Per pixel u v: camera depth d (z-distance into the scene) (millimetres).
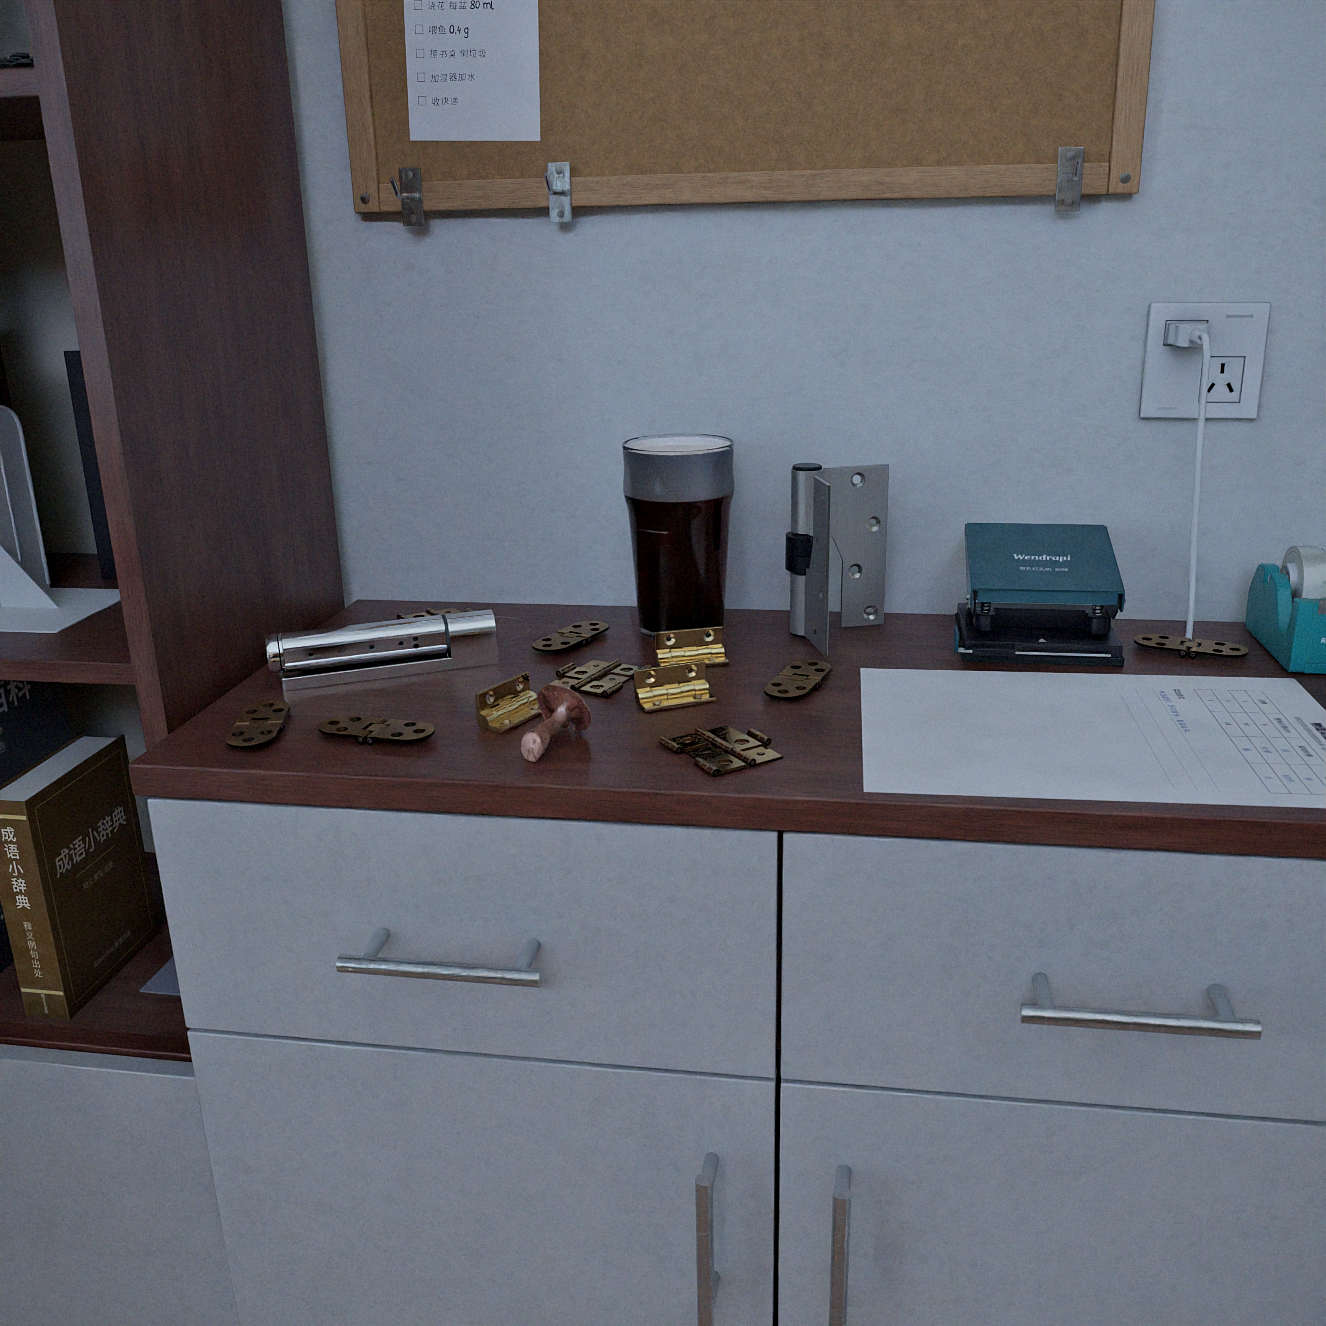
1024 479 1004
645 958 761
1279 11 872
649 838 734
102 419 769
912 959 732
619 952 762
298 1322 909
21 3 985
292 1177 864
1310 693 840
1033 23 889
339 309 1049
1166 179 918
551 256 1007
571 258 1005
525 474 1069
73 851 963
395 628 905
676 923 749
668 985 764
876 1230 799
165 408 819
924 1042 748
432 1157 838
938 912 719
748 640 974
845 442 1018
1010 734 784
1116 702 831
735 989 757
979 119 915
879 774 731
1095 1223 771
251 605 942
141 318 788
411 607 1080
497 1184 836
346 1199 862
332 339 1058
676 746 764
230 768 761
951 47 902
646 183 960
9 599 961
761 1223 812
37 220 1041
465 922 773
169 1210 948
